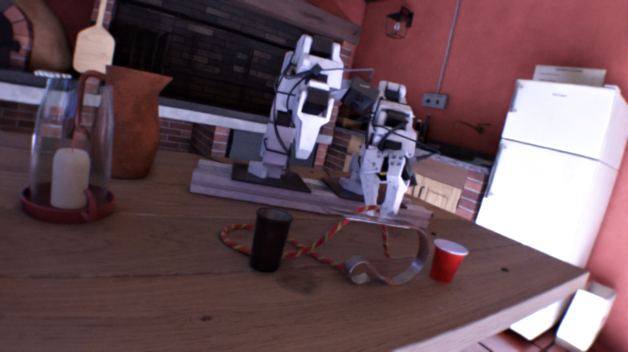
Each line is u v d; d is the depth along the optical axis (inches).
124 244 14.98
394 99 24.50
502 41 101.50
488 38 105.74
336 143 129.60
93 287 11.27
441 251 18.65
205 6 118.51
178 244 16.41
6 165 20.36
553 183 65.46
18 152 23.74
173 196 23.18
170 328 10.40
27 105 96.65
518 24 97.09
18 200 16.05
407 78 134.63
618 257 70.41
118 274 12.59
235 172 26.70
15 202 15.73
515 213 71.74
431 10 126.64
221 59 126.94
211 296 12.79
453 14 117.94
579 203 60.74
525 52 94.98
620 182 71.89
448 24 119.59
